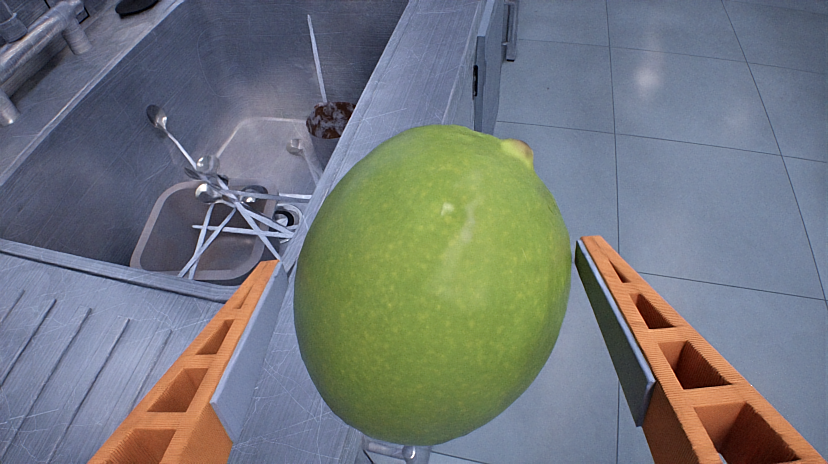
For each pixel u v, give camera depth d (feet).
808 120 5.330
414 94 1.521
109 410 0.982
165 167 2.302
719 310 3.991
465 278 0.240
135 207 2.145
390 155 0.283
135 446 0.212
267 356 1.015
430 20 1.805
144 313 1.128
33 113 1.740
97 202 1.924
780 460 0.166
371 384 0.262
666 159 5.136
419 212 0.247
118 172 2.013
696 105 5.646
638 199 4.831
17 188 1.555
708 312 3.993
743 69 6.029
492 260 0.243
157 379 1.018
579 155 5.292
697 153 5.149
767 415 0.174
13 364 1.065
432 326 0.241
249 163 2.626
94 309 1.150
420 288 0.240
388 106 1.496
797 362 3.618
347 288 0.256
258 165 2.608
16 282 1.231
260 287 0.305
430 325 0.241
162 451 0.220
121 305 1.149
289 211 2.374
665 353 0.224
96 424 0.964
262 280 0.312
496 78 4.501
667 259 4.363
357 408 0.279
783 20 6.748
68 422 0.961
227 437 0.237
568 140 5.455
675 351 0.223
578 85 6.067
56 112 1.718
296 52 2.419
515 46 6.301
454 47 1.670
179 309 1.126
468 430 0.291
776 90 5.715
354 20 2.190
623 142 5.356
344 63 2.405
